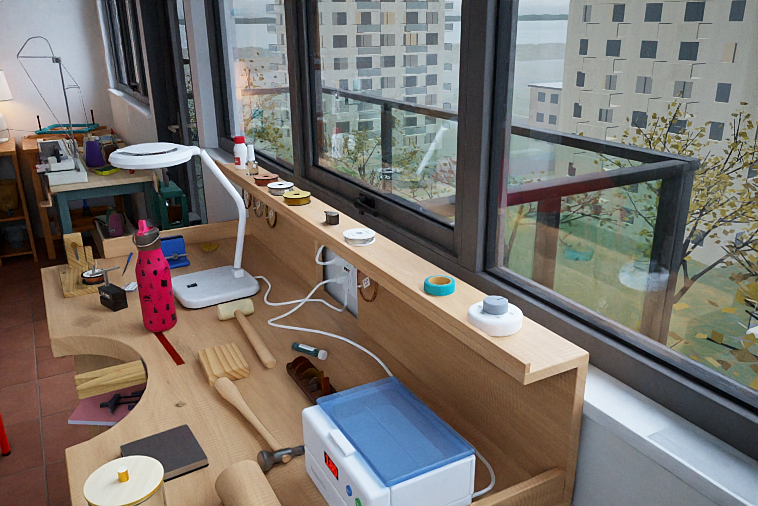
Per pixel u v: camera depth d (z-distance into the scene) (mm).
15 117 4427
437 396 1057
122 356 1264
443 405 1032
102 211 4720
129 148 1294
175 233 1761
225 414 1015
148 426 987
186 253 1617
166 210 1947
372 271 1007
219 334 1275
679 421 733
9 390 2758
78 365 1439
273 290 1481
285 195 1378
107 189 3267
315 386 1055
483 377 930
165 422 997
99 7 4340
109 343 1271
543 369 722
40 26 4336
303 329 1283
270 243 1724
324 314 1357
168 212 1954
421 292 893
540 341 781
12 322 3387
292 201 1365
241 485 792
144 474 628
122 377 1132
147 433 970
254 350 1212
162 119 3171
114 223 4013
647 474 738
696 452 680
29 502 2111
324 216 1290
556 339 785
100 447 940
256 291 1450
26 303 3616
